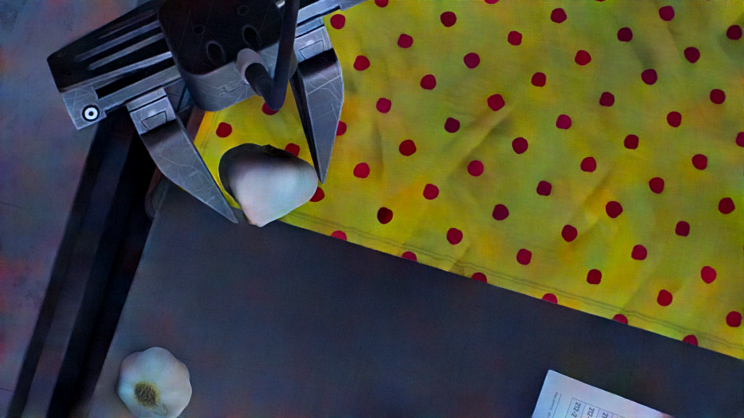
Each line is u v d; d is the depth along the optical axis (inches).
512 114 45.57
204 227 44.80
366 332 44.10
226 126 45.47
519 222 44.83
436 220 44.83
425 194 45.01
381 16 46.28
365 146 45.34
